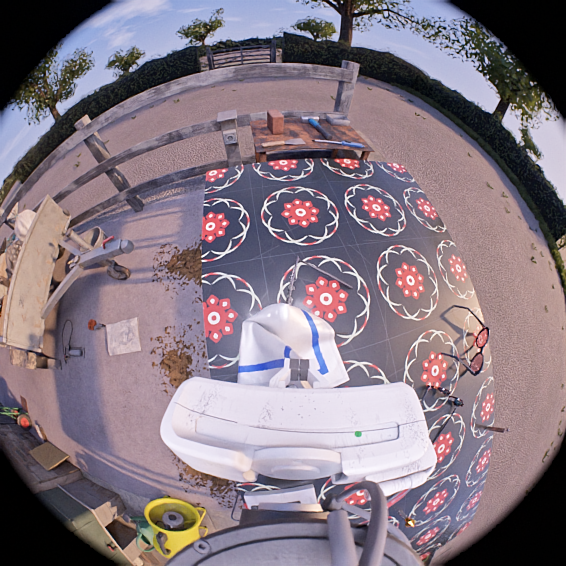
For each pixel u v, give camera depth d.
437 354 0.332
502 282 1.287
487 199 1.898
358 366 0.331
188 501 0.624
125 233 1.398
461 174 2.057
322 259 0.414
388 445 0.080
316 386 0.146
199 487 0.695
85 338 1.024
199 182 1.619
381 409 0.108
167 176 1.241
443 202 1.660
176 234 1.377
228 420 0.107
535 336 0.983
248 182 0.505
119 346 1.021
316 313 0.370
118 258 1.300
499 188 2.256
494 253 1.437
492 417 0.236
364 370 0.328
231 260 0.410
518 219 1.906
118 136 2.516
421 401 0.289
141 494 0.568
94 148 0.730
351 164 0.556
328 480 0.238
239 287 0.388
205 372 1.020
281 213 0.460
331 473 0.085
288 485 0.235
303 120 0.825
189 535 0.318
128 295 1.181
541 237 1.922
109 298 1.165
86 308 1.120
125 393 0.913
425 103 4.818
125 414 0.851
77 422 0.718
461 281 0.402
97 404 0.836
